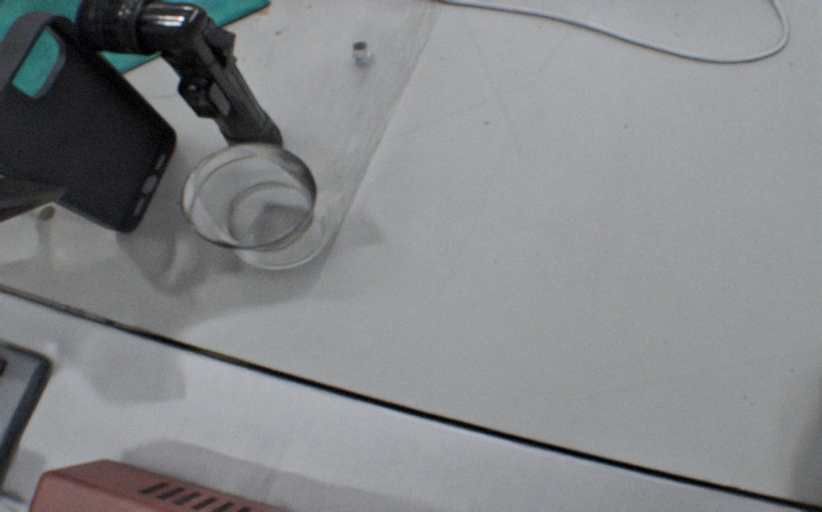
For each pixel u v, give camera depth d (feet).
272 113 1.257
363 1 1.317
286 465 1.095
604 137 1.225
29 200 0.848
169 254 1.194
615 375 1.116
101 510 0.865
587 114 1.238
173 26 0.769
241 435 1.109
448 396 1.116
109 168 1.094
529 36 1.284
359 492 1.080
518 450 1.090
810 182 1.192
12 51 0.752
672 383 1.109
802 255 1.157
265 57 1.290
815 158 1.204
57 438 1.115
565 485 1.072
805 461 1.065
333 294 1.166
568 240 1.178
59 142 0.935
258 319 1.159
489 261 1.172
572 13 1.296
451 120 1.242
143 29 0.775
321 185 1.217
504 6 1.289
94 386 1.137
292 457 1.098
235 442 1.107
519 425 1.100
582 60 1.267
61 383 1.140
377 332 1.147
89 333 1.161
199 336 1.154
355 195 1.210
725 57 1.249
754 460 1.069
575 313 1.145
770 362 1.111
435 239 1.185
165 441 1.110
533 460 1.085
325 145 1.237
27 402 1.113
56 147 0.932
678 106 1.237
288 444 1.104
